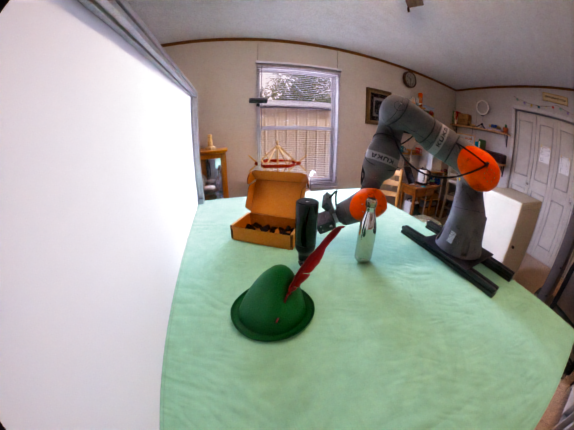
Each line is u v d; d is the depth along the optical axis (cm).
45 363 8.1
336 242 99.6
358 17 135.7
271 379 40.5
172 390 34.0
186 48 162.2
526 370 25.4
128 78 34.3
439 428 23.5
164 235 64.9
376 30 154.8
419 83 253.5
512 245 125.0
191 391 35.0
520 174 203.8
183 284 69.6
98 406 12.9
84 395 11.7
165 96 66.1
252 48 183.2
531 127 166.0
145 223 49.5
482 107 238.9
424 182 271.4
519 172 204.5
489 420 19.2
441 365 38.7
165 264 61.7
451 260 74.4
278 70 206.8
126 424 16.1
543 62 76.3
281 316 53.0
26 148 10.0
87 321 19.2
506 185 228.5
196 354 44.8
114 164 33.5
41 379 6.3
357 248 82.6
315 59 206.1
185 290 66.9
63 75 13.3
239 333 52.8
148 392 27.9
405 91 252.3
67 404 7.9
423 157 289.1
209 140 191.9
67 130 17.6
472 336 44.2
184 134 105.7
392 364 42.3
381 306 61.6
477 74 189.4
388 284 71.1
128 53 30.9
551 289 86.5
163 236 63.7
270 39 183.2
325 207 85.2
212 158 188.6
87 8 10.8
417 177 278.3
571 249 71.7
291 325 54.3
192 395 34.1
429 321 53.3
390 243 98.0
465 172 65.6
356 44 192.4
